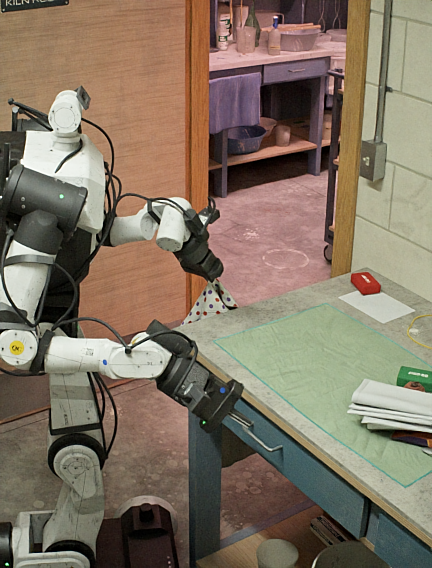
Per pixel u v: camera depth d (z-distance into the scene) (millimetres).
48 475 3036
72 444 2091
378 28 2297
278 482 3022
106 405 3433
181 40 3092
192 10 3109
